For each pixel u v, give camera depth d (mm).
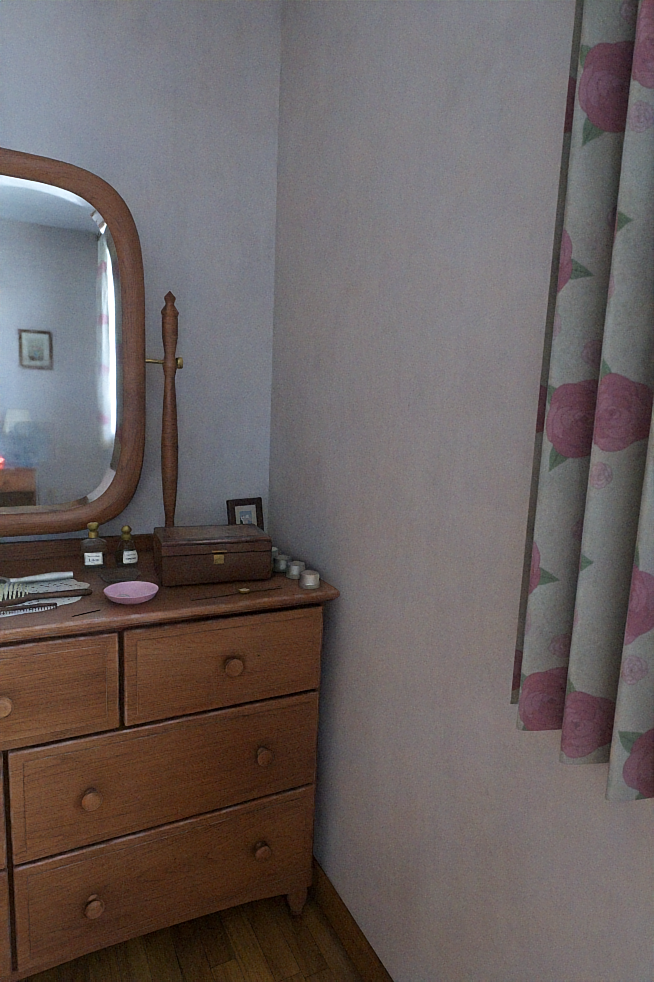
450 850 983
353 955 1273
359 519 1212
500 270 837
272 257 1557
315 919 1381
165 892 1181
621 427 572
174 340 1362
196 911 1249
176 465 1409
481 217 868
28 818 1038
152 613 1067
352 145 1187
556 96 742
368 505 1179
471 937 942
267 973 1246
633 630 545
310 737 1284
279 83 1495
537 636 660
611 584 597
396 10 1038
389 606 1123
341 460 1272
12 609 1041
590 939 739
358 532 1218
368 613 1193
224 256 1500
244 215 1507
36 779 1034
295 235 1441
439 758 1001
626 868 690
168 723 1132
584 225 594
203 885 1218
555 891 786
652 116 529
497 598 865
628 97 582
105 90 1326
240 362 1562
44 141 1289
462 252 907
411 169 1015
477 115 868
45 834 1056
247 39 1444
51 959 1099
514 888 854
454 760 965
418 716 1051
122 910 1146
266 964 1266
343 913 1308
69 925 1102
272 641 1202
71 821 1073
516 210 807
